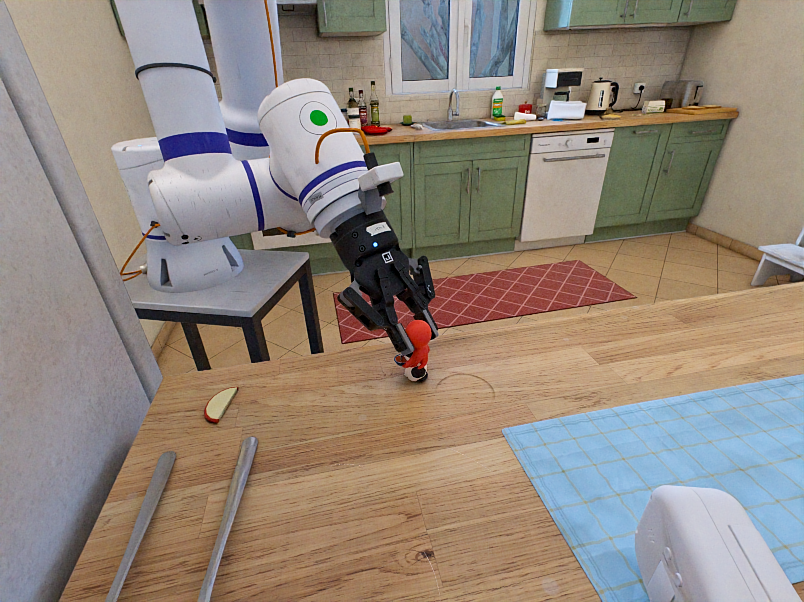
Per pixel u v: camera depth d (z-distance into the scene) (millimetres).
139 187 774
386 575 324
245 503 383
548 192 2913
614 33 3060
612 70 3185
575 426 449
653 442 427
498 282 2732
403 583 319
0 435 323
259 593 316
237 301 817
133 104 2284
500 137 2672
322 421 469
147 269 873
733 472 393
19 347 353
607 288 2607
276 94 471
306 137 467
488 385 511
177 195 516
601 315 645
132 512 379
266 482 402
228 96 764
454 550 339
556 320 637
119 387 498
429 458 419
